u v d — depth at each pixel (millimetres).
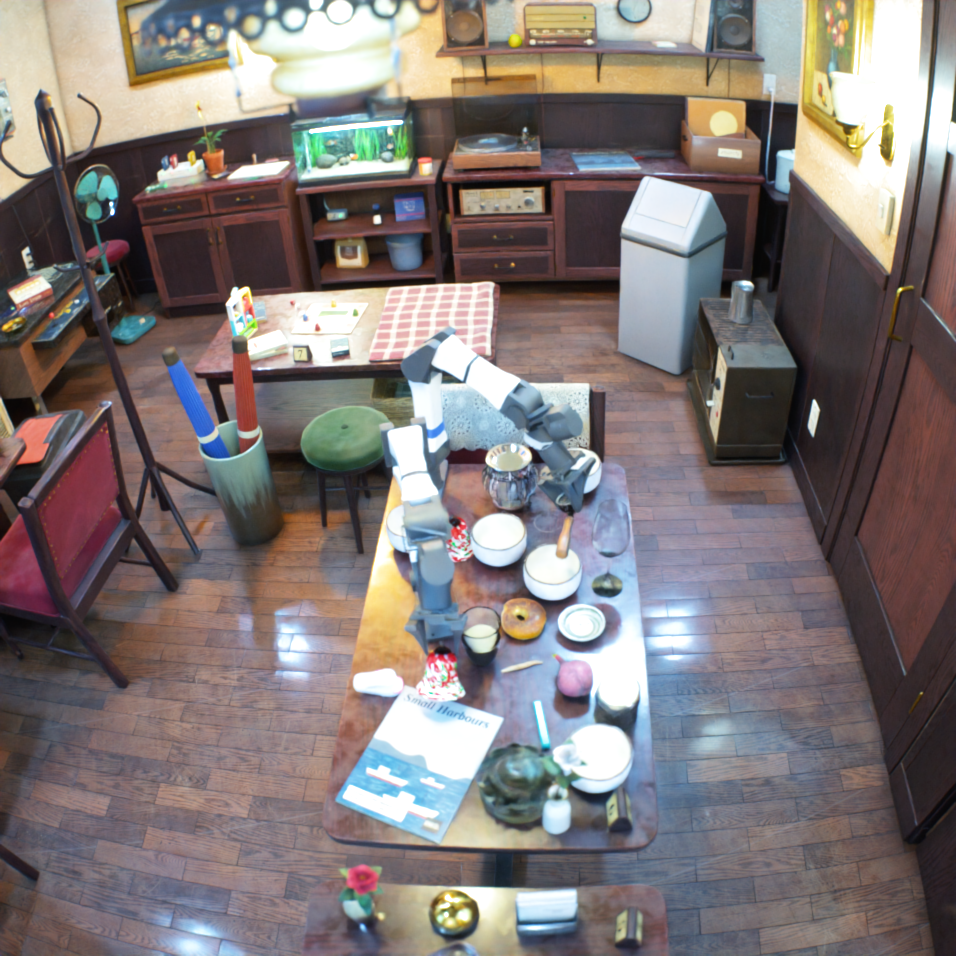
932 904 1465
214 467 2524
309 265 4276
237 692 2244
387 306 2921
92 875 1719
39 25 3397
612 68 3676
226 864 1782
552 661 1521
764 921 1567
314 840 1848
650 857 1757
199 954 1563
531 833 1226
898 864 1613
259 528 2715
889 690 1920
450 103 3842
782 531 2645
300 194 3841
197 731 2128
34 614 2083
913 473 1854
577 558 1644
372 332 2789
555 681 1482
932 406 1730
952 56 1345
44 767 1994
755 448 2915
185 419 3444
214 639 2414
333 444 2467
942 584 1666
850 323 2239
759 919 1574
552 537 1799
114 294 3603
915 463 1841
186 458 3205
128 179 4152
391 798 1287
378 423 2543
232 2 557
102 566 2223
